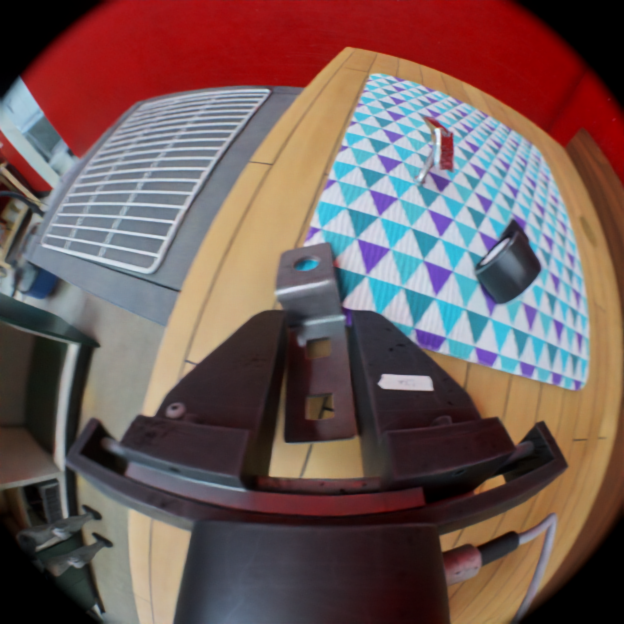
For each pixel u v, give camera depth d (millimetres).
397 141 175
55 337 702
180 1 168
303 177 165
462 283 140
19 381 691
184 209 247
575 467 101
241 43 356
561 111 208
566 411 118
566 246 156
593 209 192
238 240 151
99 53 244
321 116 189
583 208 186
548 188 178
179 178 268
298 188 162
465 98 231
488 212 158
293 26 300
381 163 166
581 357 126
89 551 468
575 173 216
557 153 224
